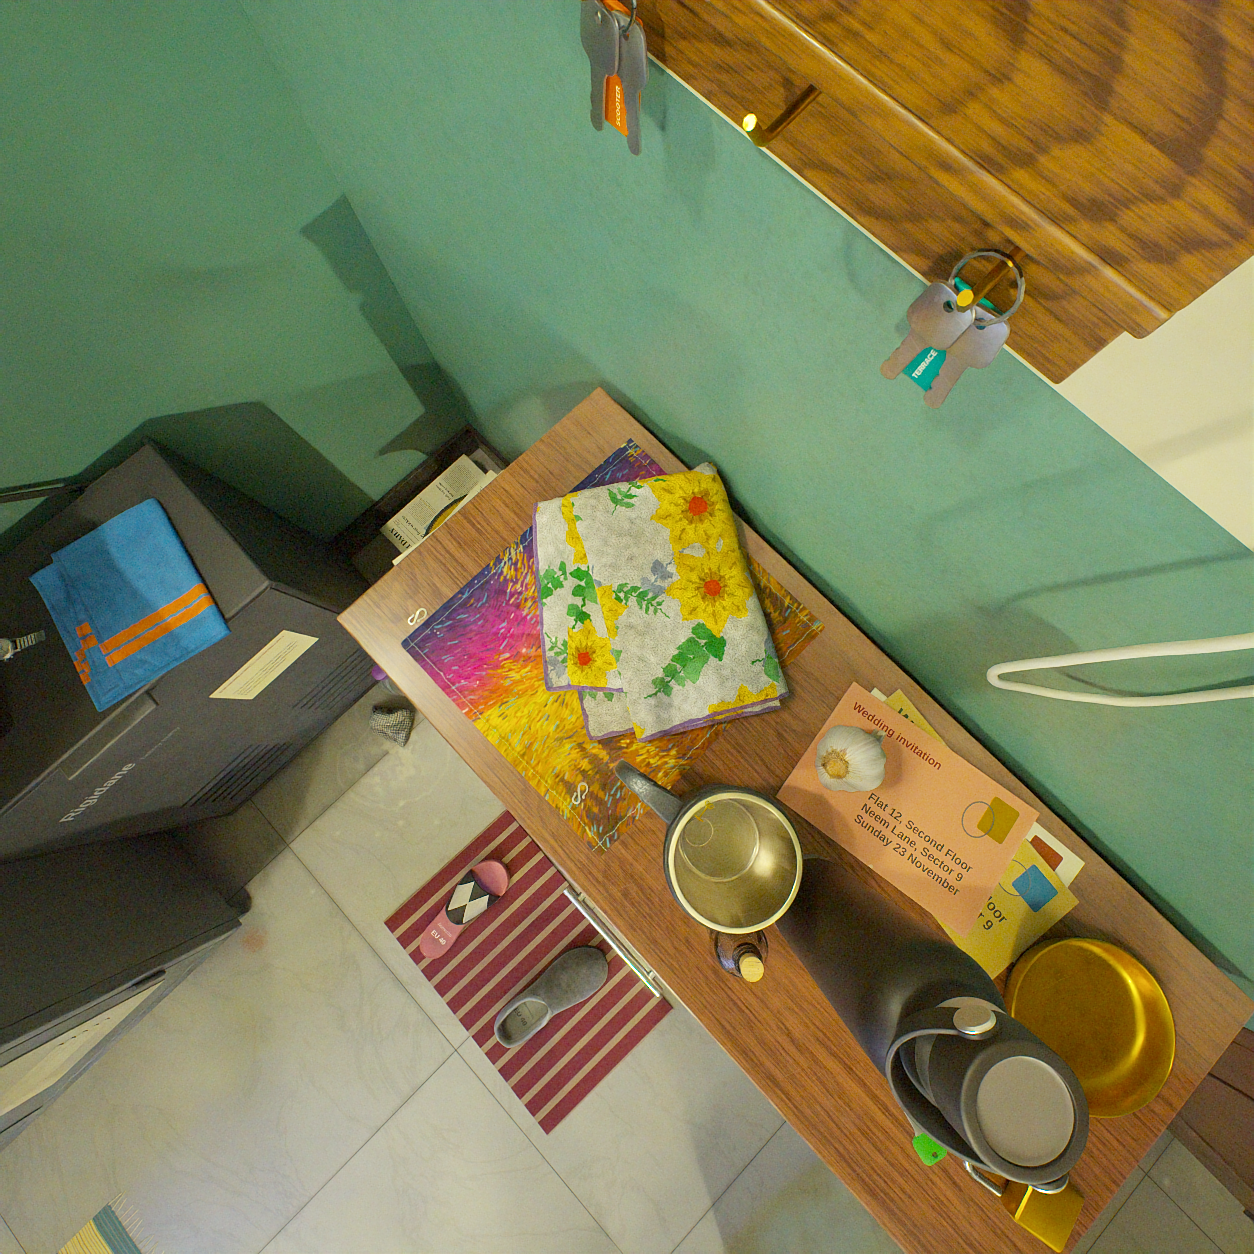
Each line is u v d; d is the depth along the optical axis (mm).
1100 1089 440
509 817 1304
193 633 743
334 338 943
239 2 580
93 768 784
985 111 138
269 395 933
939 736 492
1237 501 213
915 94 146
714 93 243
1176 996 457
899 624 481
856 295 275
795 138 230
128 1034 1233
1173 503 232
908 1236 429
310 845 1301
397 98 477
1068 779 456
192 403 850
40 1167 1190
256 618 802
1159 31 109
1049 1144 211
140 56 558
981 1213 431
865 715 494
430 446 1339
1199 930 473
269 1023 1236
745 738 495
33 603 755
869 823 478
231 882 1287
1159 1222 1163
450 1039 1229
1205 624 261
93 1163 1191
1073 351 209
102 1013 935
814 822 478
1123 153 125
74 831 861
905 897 471
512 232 496
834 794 482
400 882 1286
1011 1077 215
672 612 484
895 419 314
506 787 489
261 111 657
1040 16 119
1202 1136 991
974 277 216
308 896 1281
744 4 162
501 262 559
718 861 456
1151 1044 441
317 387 989
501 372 844
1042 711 413
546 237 458
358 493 1275
